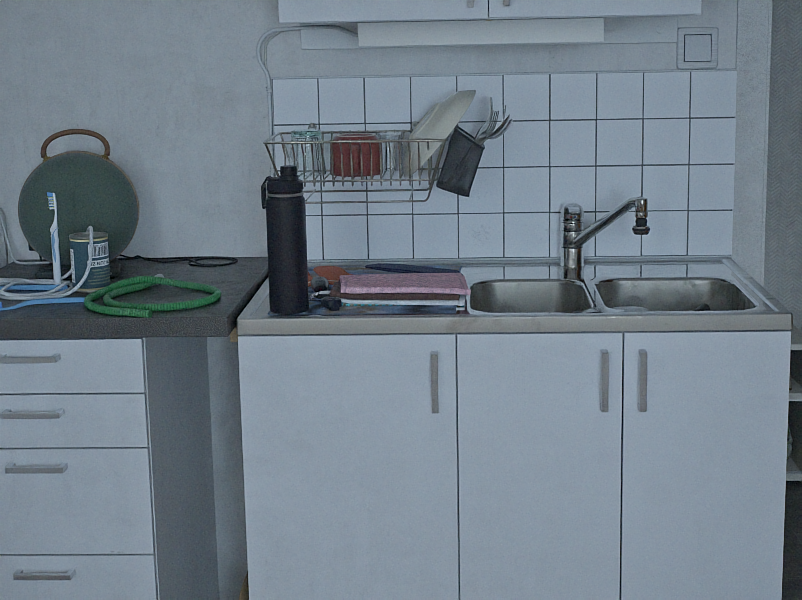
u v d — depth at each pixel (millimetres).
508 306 2904
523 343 2533
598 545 2601
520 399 2554
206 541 3132
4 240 3136
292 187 2544
